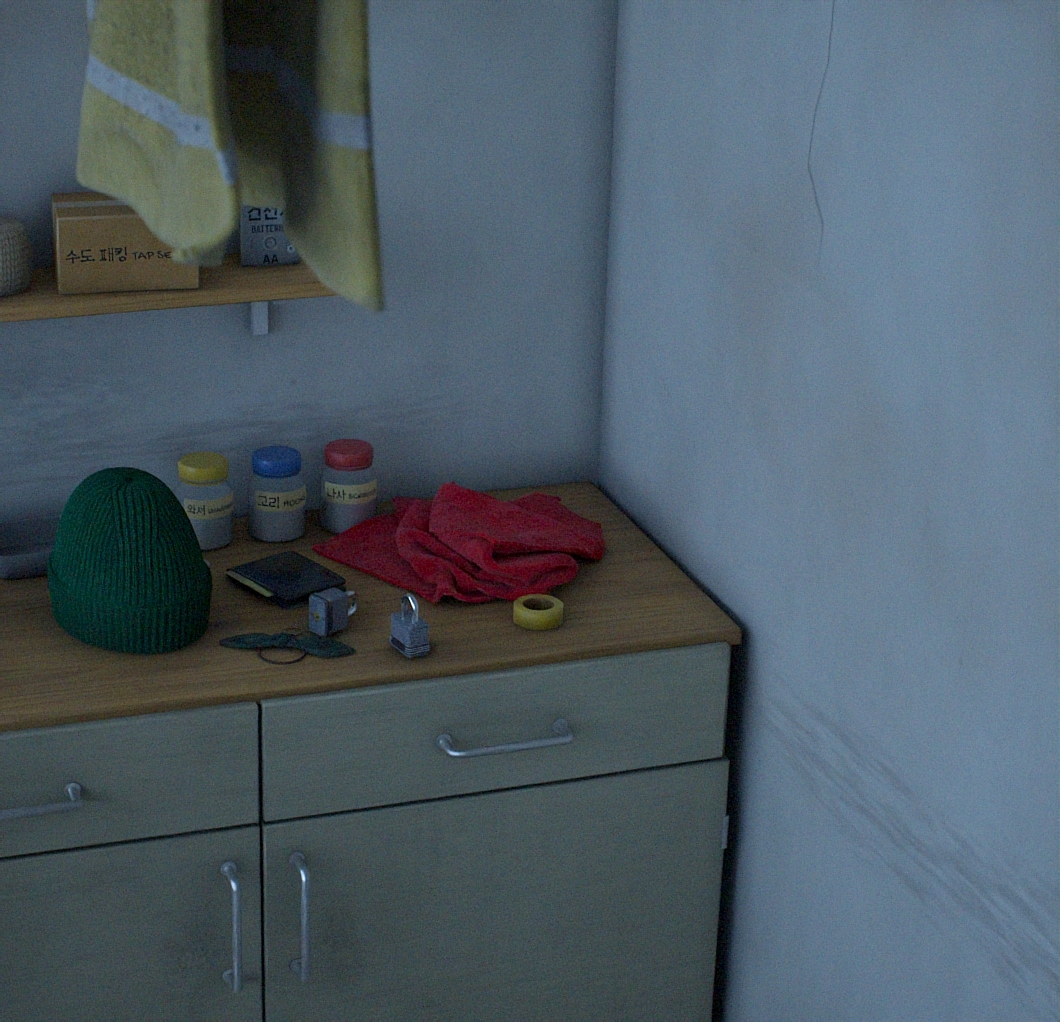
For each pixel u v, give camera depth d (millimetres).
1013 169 2269
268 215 2942
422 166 3054
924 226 2430
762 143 2738
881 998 2673
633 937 2963
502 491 3226
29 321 2959
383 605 2906
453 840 2835
